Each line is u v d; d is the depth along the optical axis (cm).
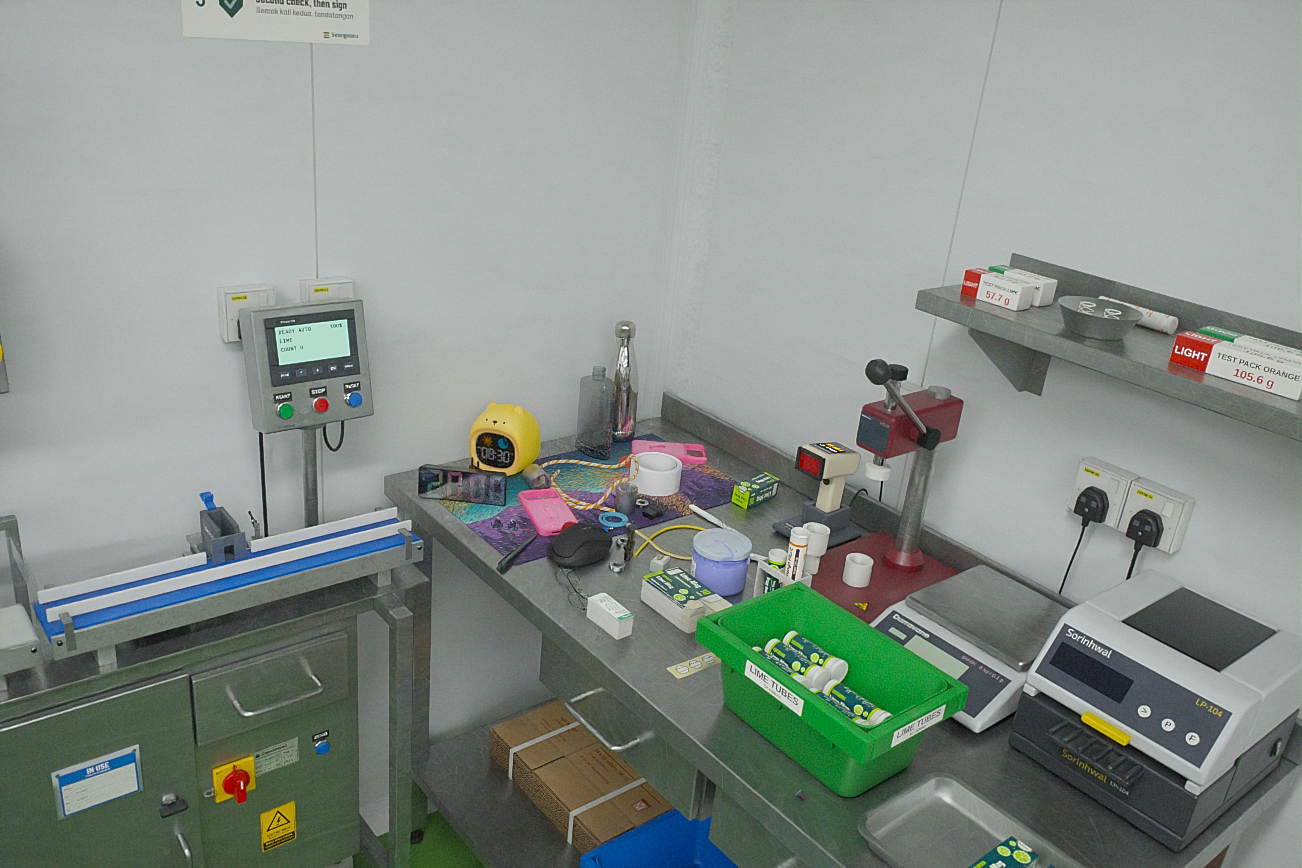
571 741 227.3
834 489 193.7
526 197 207.1
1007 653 151.7
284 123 173.1
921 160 185.8
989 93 173.5
